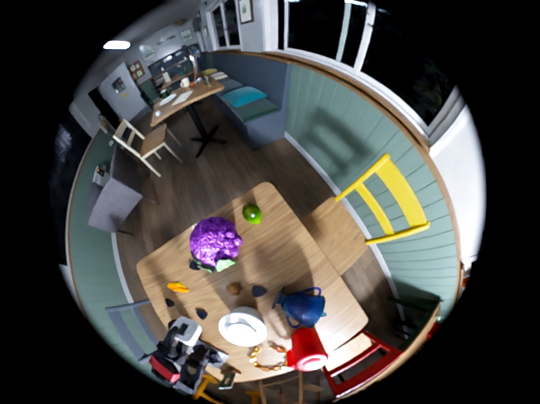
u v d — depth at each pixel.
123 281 0.758
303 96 0.848
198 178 1.324
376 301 0.727
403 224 0.556
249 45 0.802
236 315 0.212
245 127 1.133
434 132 0.197
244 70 1.155
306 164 1.345
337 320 0.247
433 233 0.308
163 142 1.026
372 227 0.883
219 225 0.292
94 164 0.831
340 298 0.281
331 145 0.927
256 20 0.434
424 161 0.304
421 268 0.385
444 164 0.186
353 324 0.227
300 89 0.819
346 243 0.613
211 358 0.165
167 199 1.241
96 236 0.639
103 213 0.564
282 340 0.233
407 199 0.311
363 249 0.589
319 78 0.607
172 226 1.123
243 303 0.293
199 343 0.205
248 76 1.178
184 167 1.396
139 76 1.486
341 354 0.287
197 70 0.809
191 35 1.347
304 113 0.976
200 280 0.319
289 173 1.307
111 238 0.928
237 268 0.337
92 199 0.522
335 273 0.316
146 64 1.323
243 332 0.184
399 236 0.373
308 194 1.215
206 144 1.517
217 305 0.288
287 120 1.255
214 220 0.304
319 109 0.806
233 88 1.307
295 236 0.368
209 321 0.260
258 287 0.309
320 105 0.772
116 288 0.567
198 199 1.230
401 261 0.607
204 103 1.997
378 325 0.565
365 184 0.795
